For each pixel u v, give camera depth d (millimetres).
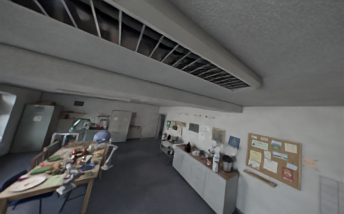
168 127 4077
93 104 4079
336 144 1061
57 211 1404
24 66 507
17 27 354
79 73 623
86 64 631
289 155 1311
